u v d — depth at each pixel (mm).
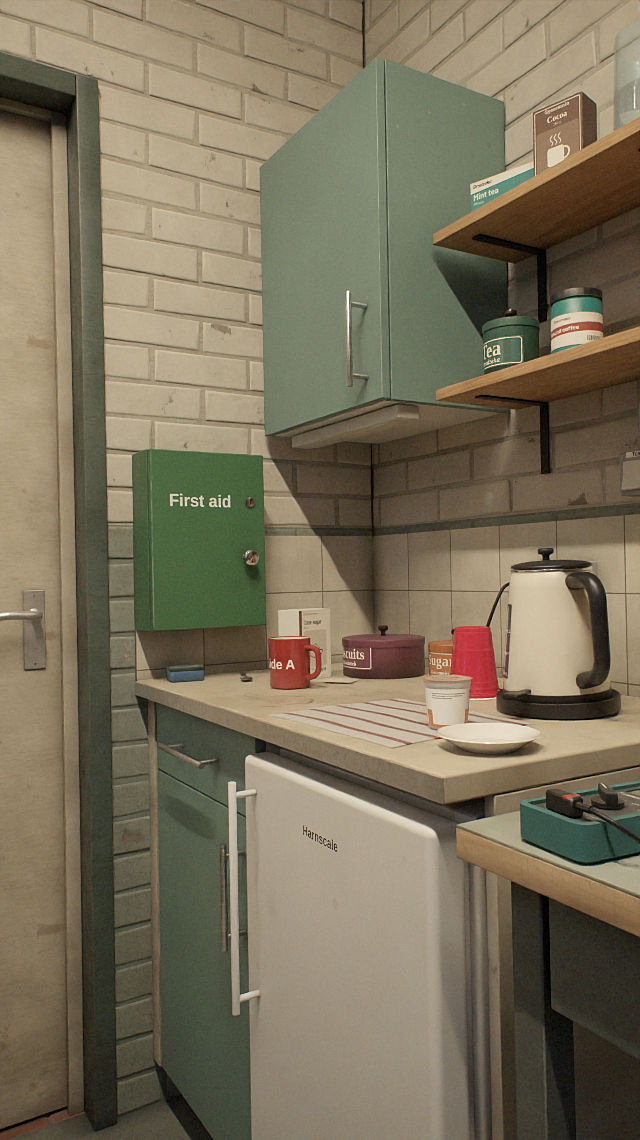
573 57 1496
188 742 1568
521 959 796
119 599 1730
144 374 1761
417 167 1530
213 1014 1484
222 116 1864
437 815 960
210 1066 1499
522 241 1512
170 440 1787
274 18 1929
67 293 1744
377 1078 1001
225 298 1857
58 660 1745
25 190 1725
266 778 1238
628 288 1400
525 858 733
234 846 1245
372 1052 1009
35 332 1731
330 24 2010
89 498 1684
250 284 1889
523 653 1227
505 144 1643
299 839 1155
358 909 1030
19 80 1629
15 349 1710
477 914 942
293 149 1744
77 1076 1734
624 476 1359
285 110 1943
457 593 1771
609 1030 696
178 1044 1632
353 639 1706
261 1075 1266
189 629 1795
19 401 1713
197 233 1826
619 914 648
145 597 1679
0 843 1683
